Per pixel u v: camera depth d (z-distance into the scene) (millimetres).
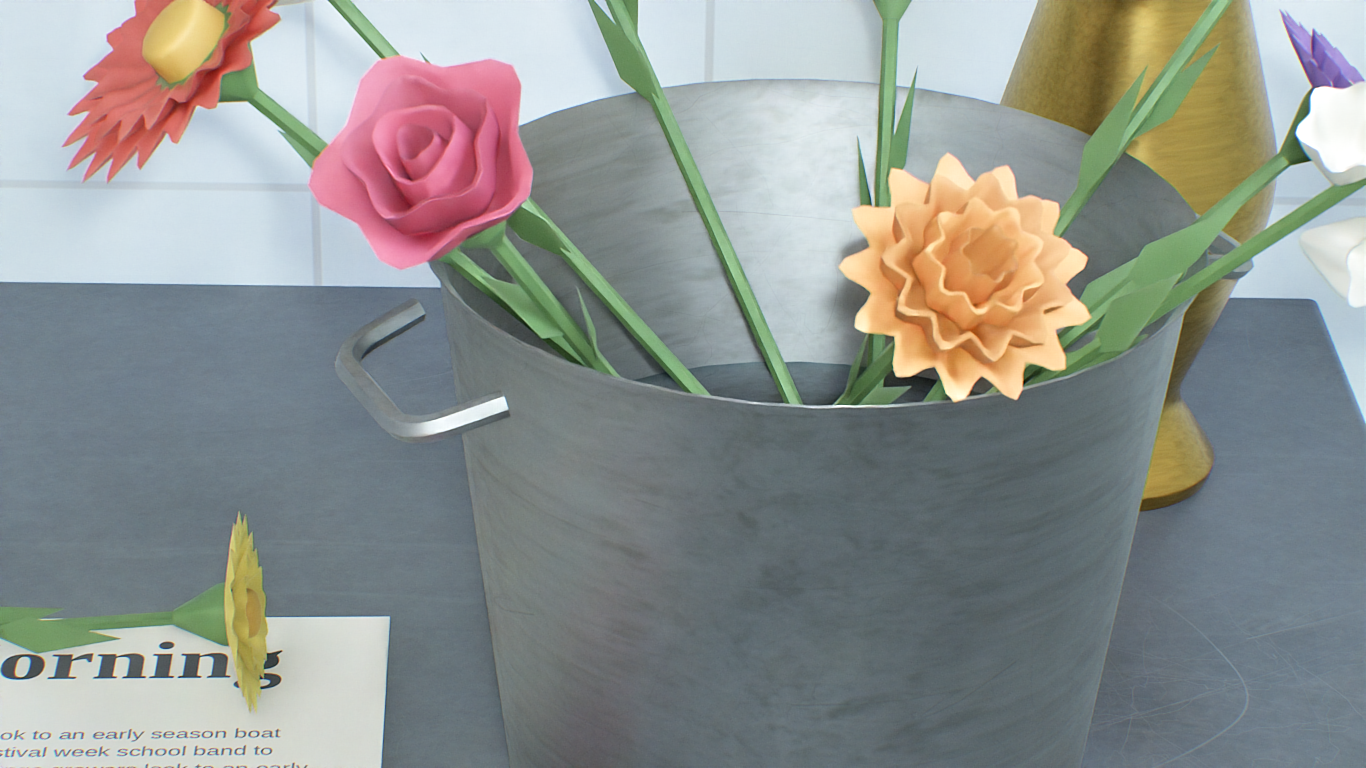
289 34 1277
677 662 882
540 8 1273
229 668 1067
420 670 1072
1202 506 1177
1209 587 1127
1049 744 928
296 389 1242
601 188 1000
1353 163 791
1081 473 872
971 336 749
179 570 1125
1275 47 1283
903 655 875
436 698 1058
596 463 860
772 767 893
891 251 751
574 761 925
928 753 897
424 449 1203
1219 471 1199
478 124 755
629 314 960
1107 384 861
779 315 1034
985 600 875
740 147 1014
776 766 893
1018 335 752
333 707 1049
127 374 1250
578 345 842
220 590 1035
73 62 1281
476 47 1280
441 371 1257
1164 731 1049
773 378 983
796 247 1027
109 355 1264
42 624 1035
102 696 1052
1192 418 1192
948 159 771
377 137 744
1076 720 939
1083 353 862
